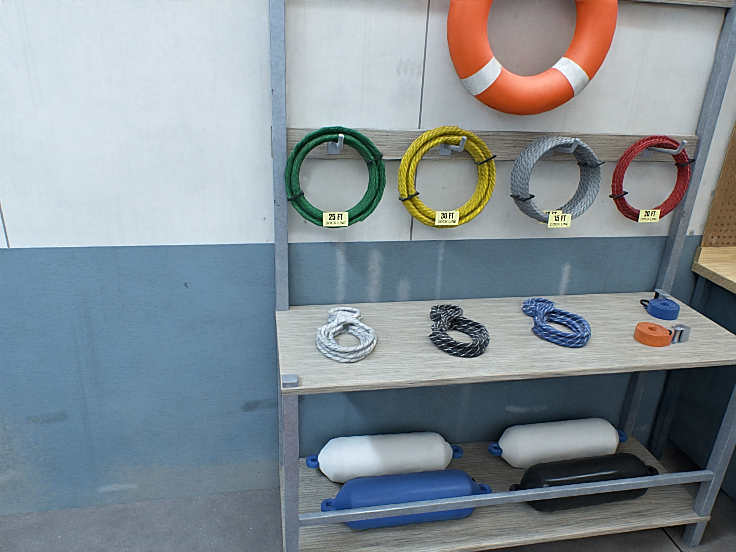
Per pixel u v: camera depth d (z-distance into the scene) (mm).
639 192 1977
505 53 1704
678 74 1834
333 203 1785
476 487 1866
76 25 1470
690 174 1890
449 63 1684
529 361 1613
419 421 2184
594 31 1581
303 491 1975
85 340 1804
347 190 1777
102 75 1526
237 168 1688
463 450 2215
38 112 1532
